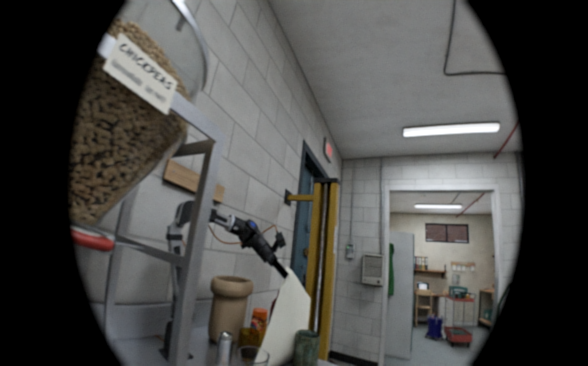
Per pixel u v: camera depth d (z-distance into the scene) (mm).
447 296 4004
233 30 1111
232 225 759
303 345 631
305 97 2095
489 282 4884
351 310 2976
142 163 336
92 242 215
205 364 593
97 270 532
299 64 1962
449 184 2820
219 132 391
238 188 1161
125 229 493
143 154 334
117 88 245
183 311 311
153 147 347
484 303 4804
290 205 1747
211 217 711
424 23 1390
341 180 3577
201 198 356
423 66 1735
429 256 5805
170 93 288
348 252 3191
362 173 3448
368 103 2314
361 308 2925
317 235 1528
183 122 356
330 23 1552
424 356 3088
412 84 1948
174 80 293
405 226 6320
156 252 377
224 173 1063
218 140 388
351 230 3274
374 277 2858
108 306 433
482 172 2652
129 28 244
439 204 5145
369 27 1524
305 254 2288
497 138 2352
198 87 400
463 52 1499
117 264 468
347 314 2984
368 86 2086
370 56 1763
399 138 2832
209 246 967
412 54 1655
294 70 1856
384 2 1329
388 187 3201
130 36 241
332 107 2472
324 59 1875
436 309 5164
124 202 493
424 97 2066
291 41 1751
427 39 1499
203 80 436
